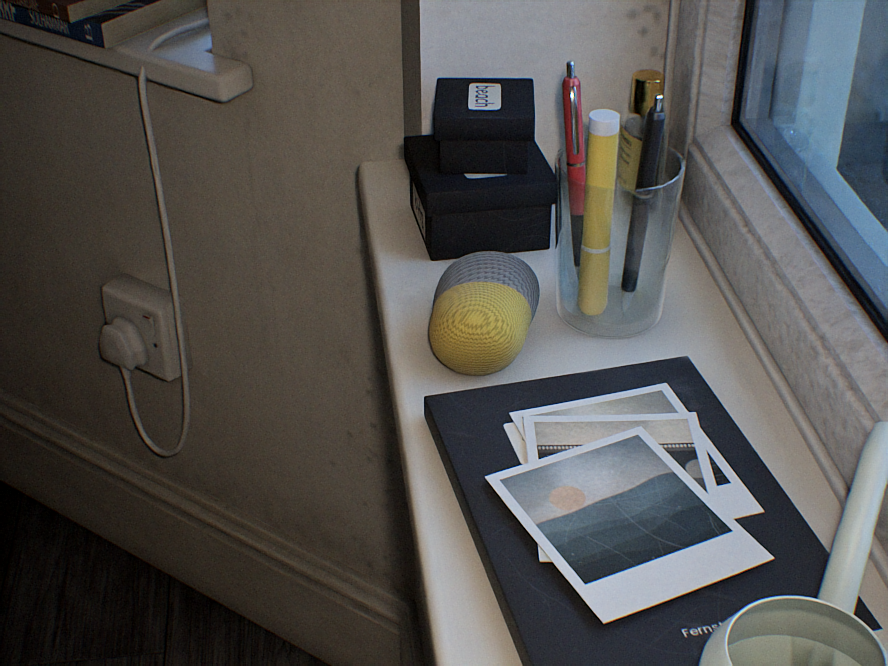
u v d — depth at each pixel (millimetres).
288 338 1264
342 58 1058
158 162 1256
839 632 495
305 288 1215
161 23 1189
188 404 1336
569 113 733
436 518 639
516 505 619
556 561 587
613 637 556
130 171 1288
